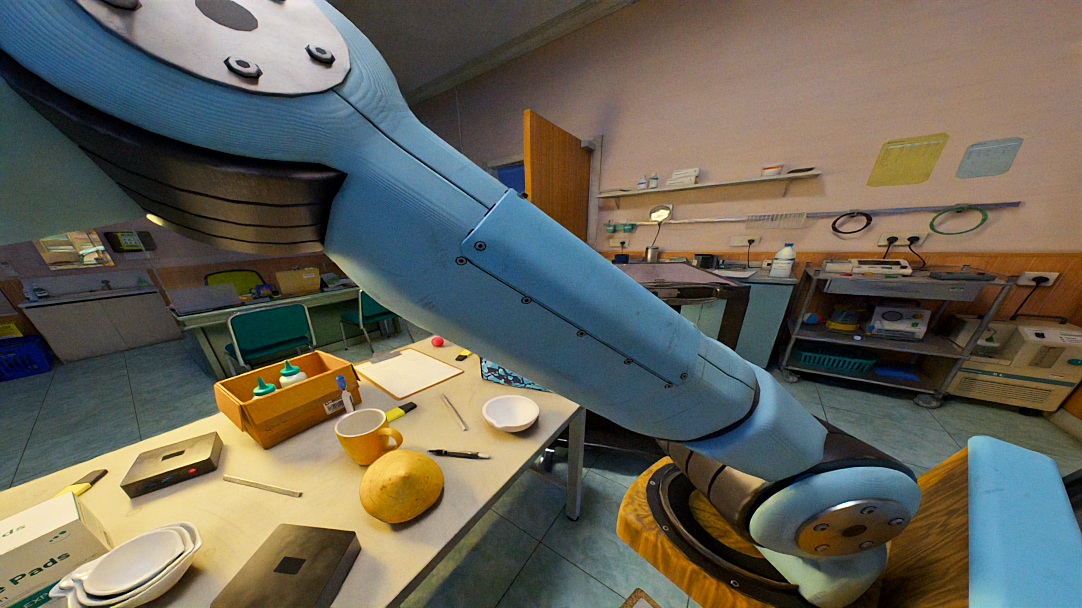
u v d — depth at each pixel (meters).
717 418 0.167
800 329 1.886
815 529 0.188
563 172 2.179
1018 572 0.164
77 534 0.382
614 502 1.142
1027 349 1.413
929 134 1.559
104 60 0.068
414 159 0.104
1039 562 0.169
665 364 0.146
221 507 0.493
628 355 0.140
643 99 2.216
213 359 2.120
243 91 0.079
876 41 1.556
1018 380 1.459
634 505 0.302
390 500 0.430
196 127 0.076
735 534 0.270
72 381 2.431
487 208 0.114
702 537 0.269
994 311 1.348
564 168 2.181
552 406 0.729
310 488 0.522
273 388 0.651
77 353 2.847
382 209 0.100
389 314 2.636
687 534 0.261
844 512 0.183
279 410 0.619
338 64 0.094
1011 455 0.242
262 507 0.489
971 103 1.460
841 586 0.202
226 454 0.616
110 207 0.107
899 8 1.485
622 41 2.171
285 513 0.476
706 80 1.983
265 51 0.083
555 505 1.141
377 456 0.563
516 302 0.122
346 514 0.470
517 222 0.119
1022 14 1.318
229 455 0.613
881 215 1.745
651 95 2.180
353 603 0.355
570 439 0.937
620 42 2.180
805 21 1.666
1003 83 1.396
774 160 1.925
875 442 1.378
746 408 0.170
